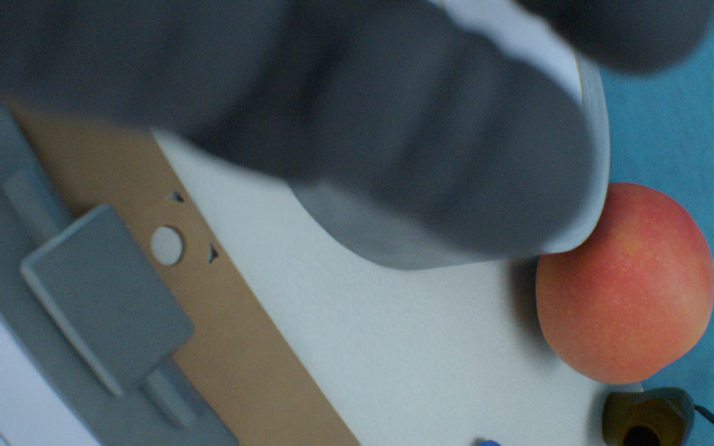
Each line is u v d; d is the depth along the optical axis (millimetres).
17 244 88
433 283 180
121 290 95
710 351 284
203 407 105
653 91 213
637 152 236
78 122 103
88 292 90
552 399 229
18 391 86
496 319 204
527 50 184
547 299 192
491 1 181
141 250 100
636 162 239
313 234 147
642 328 169
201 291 118
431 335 175
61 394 90
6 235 87
